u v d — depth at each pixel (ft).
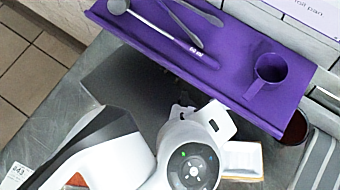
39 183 1.749
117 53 4.262
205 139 1.888
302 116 3.732
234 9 3.640
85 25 6.457
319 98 3.935
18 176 3.869
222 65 3.471
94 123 1.921
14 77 7.429
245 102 3.322
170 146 1.864
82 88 4.281
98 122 1.921
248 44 3.566
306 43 3.392
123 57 4.241
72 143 1.873
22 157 3.953
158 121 3.932
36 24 7.938
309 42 3.358
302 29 3.283
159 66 4.406
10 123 7.039
